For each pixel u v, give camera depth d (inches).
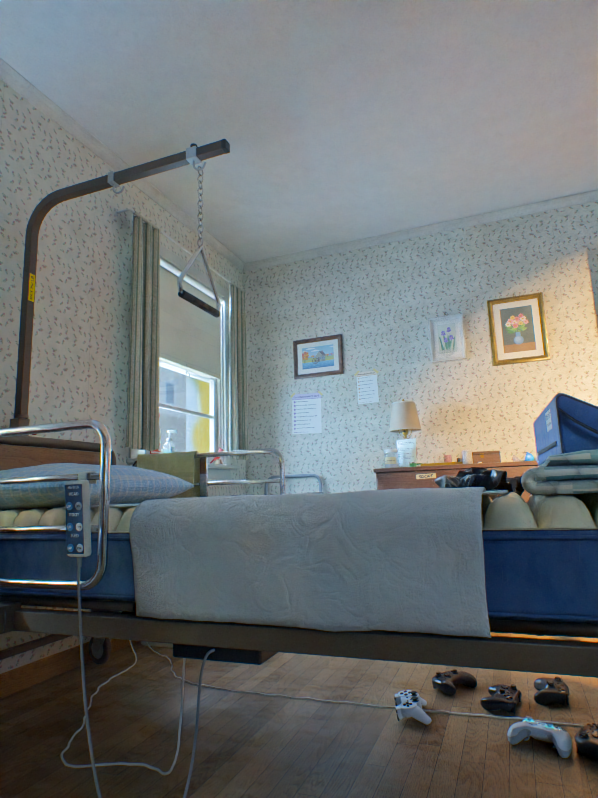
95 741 59.34
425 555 36.89
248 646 41.06
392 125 100.03
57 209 92.20
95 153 102.42
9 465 73.09
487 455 119.67
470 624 35.25
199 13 75.52
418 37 80.77
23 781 51.32
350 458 137.90
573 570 34.06
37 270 86.86
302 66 85.50
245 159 108.65
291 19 76.97
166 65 84.39
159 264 112.04
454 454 128.56
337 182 117.80
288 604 39.63
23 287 80.89
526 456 118.57
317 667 81.98
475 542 35.71
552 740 53.77
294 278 152.06
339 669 80.71
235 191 119.93
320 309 147.56
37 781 51.23
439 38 81.08
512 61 85.94
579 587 33.80
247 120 97.38
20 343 79.29
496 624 35.83
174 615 43.29
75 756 56.00
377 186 119.87
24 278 81.11
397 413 125.89
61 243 92.31
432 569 36.61
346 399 140.76
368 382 139.22
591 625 33.95
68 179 95.34
